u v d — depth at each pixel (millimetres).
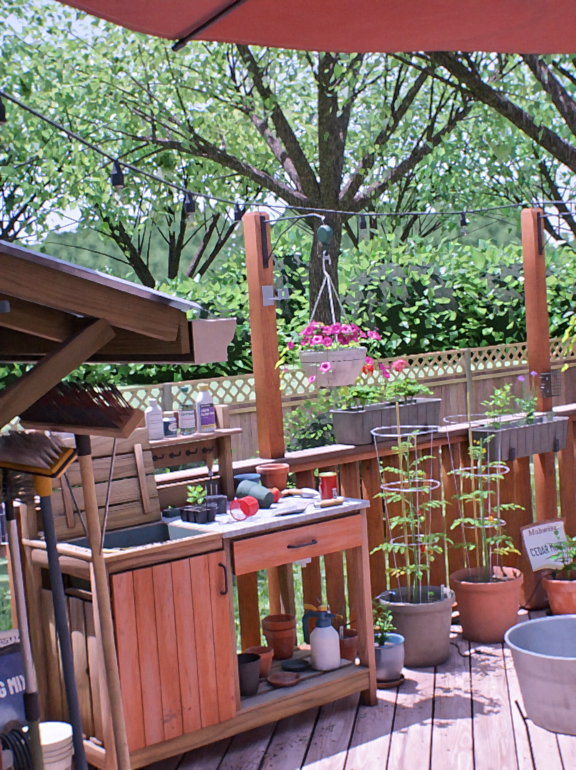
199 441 5347
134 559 4489
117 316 2550
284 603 5643
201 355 2682
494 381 16172
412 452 6307
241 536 4795
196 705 4650
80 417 2596
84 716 4630
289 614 5508
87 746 4590
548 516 6961
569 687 3546
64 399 2635
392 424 6120
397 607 5702
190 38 2650
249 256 5670
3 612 9828
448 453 6494
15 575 2741
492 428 6591
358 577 5228
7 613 9756
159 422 5128
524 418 6777
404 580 6256
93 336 2515
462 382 15783
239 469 5548
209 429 5283
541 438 6574
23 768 2981
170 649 4572
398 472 6217
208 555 4674
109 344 2880
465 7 2617
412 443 6236
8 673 4670
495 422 6476
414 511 5718
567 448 7092
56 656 4760
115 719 2779
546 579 6295
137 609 4478
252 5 2581
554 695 3580
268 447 5698
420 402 6230
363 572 5203
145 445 5021
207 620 4676
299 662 5334
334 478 5252
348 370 5253
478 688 5392
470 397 15828
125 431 2526
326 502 5078
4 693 4624
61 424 2717
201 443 5354
